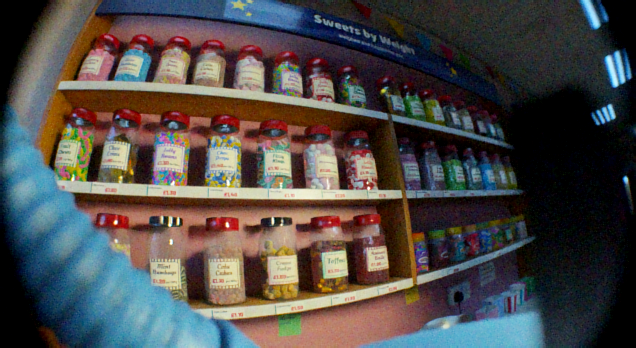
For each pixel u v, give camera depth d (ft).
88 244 0.440
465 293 3.411
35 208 0.338
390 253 2.961
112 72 2.330
